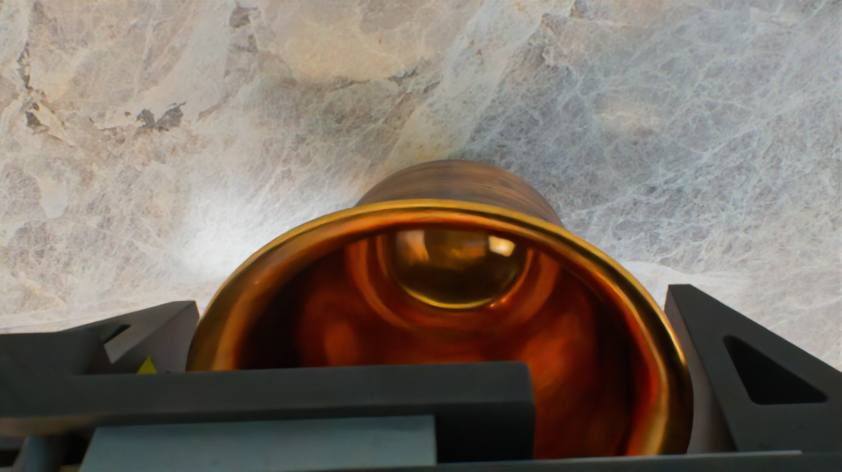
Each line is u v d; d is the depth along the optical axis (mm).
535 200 195
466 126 224
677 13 212
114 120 227
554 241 135
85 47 220
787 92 218
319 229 135
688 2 211
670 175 227
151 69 222
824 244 233
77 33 219
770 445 127
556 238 134
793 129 221
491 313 237
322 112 224
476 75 219
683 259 236
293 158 229
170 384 107
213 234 238
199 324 142
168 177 233
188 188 234
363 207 133
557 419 185
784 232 232
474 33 215
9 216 239
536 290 232
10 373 109
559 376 196
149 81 223
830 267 235
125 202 236
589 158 226
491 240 234
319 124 226
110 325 144
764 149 224
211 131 227
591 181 229
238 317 145
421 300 239
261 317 151
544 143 225
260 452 101
